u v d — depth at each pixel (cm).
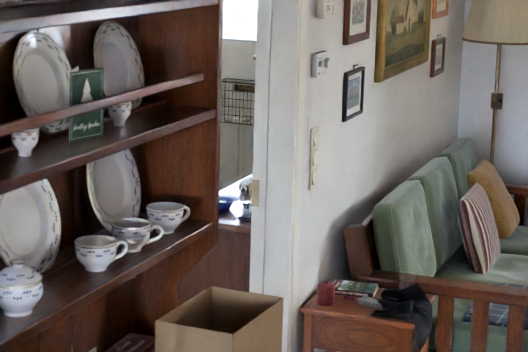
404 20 510.6
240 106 709.4
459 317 448.9
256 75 387.9
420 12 538.7
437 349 434.9
